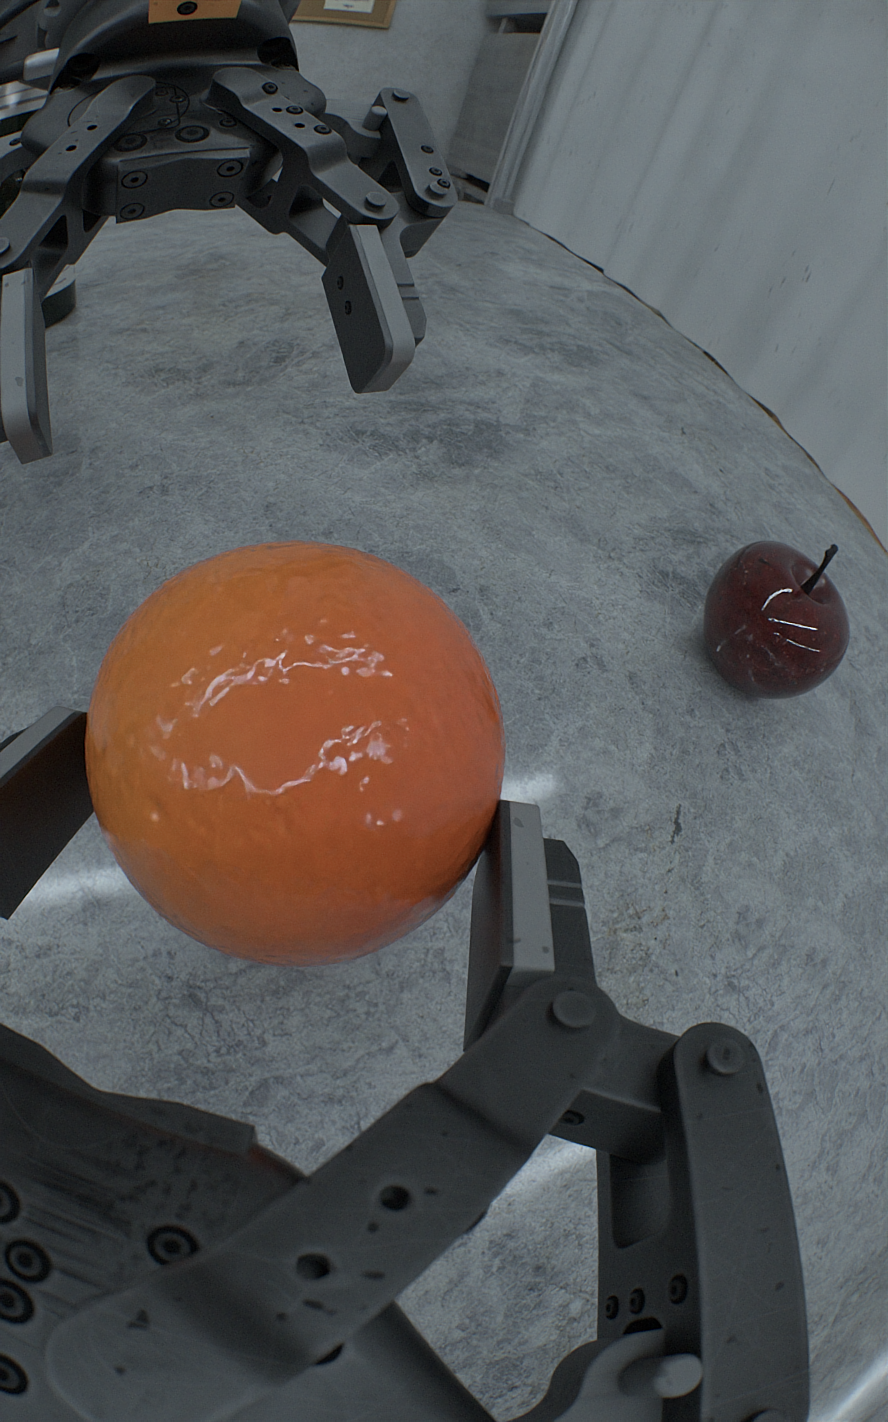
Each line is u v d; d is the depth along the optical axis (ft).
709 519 1.148
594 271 2.146
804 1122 0.533
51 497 0.809
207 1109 0.458
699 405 1.497
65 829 0.309
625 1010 0.598
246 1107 0.469
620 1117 0.175
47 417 0.305
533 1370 0.317
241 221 1.749
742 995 0.627
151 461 0.891
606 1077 0.181
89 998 0.486
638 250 1.959
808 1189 0.473
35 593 0.713
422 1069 0.528
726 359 1.779
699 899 0.690
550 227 2.397
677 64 1.199
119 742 0.246
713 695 0.878
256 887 0.239
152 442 0.917
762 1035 0.600
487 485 1.019
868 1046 0.602
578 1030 0.182
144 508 0.833
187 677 0.238
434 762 0.257
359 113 0.347
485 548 0.929
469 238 2.025
